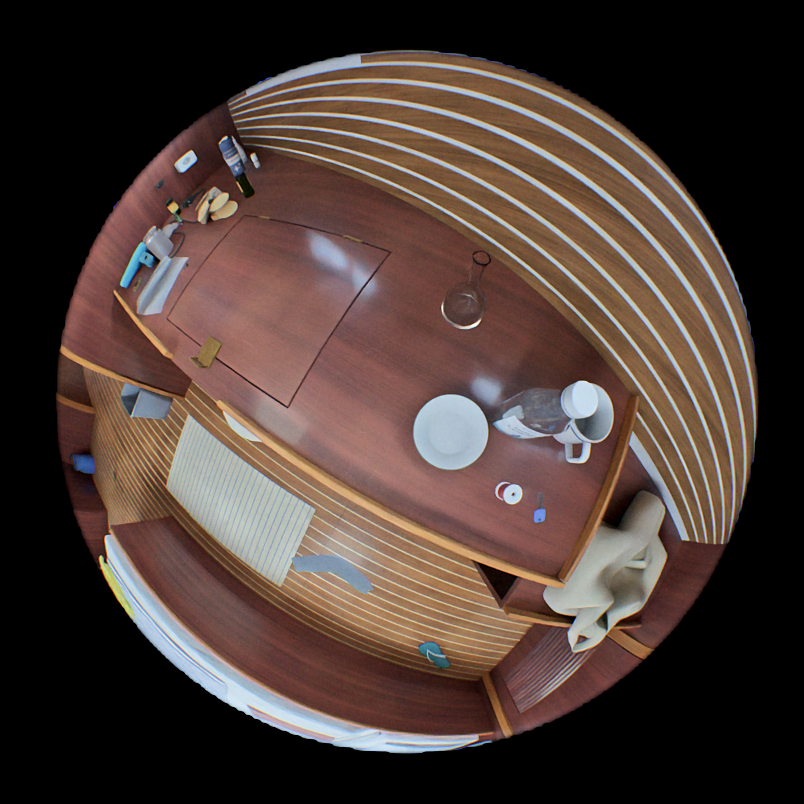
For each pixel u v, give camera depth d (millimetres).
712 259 98
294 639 822
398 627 983
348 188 513
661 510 436
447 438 403
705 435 264
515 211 338
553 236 325
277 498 1091
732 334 123
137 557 554
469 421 406
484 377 427
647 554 409
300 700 432
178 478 1093
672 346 264
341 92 238
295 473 1118
